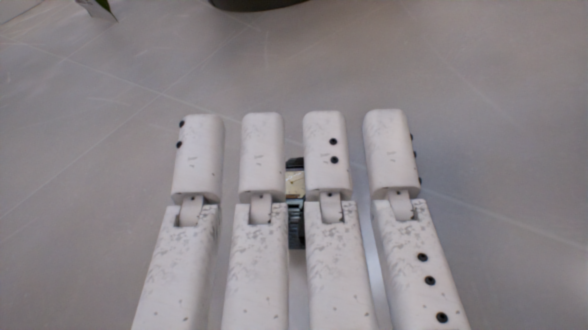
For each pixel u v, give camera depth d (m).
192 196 0.119
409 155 0.122
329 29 0.339
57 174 0.298
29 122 0.372
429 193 0.195
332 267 0.098
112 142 0.308
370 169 0.123
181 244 0.105
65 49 0.486
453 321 0.088
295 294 0.177
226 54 0.360
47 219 0.263
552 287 0.151
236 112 0.290
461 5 0.308
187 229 0.108
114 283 0.210
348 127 0.246
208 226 0.110
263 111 0.282
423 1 0.329
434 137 0.220
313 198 0.123
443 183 0.197
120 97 0.357
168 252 0.103
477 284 0.159
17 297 0.222
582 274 0.151
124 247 0.226
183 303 0.092
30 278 0.230
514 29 0.269
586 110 0.205
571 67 0.229
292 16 0.377
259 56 0.340
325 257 0.101
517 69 0.240
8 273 0.238
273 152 0.123
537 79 0.230
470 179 0.195
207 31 0.407
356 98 0.263
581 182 0.177
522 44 0.255
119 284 0.209
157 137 0.296
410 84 0.258
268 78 0.311
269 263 0.100
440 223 0.182
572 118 0.203
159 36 0.433
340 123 0.128
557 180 0.181
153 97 0.341
